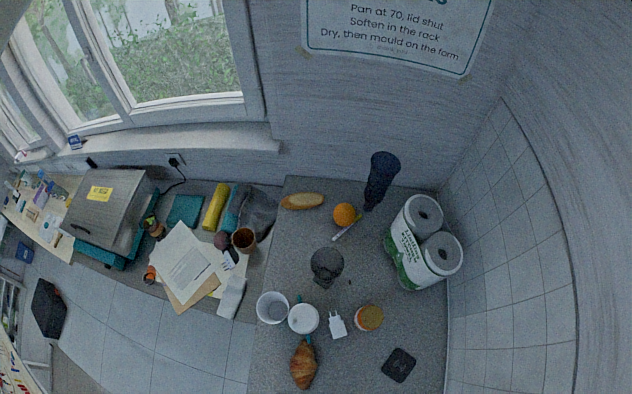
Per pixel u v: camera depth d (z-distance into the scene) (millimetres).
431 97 516
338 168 837
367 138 689
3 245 995
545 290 263
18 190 1094
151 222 773
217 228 863
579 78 160
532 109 320
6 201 1016
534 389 194
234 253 811
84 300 1365
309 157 804
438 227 531
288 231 778
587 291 162
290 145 761
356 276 700
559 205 261
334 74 513
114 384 1043
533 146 334
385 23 374
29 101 482
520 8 220
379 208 816
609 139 124
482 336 424
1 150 797
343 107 601
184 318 1394
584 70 140
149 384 1110
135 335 1289
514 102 380
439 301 646
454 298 609
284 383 544
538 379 197
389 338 602
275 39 442
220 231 809
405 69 465
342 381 545
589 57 115
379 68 478
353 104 587
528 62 294
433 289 667
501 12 254
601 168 152
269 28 417
